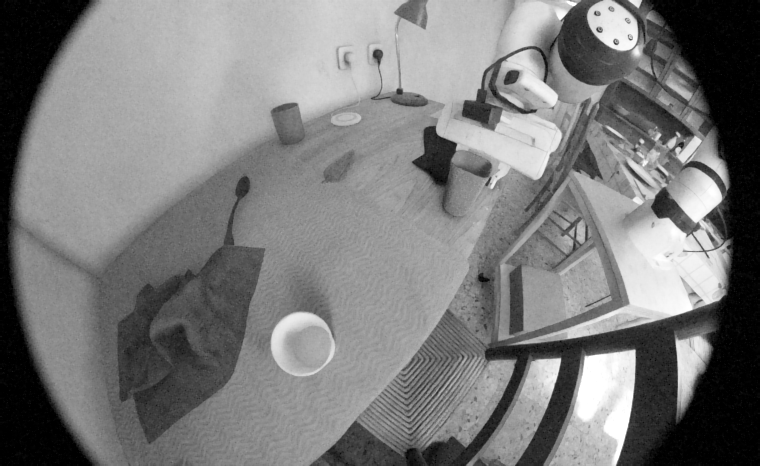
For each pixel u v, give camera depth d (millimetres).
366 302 248
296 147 490
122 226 287
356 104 686
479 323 877
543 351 252
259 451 130
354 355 208
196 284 207
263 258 287
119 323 192
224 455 119
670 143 808
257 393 173
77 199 171
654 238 197
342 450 553
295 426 154
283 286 261
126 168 251
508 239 1178
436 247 295
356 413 171
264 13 291
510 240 1173
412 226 320
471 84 1524
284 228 323
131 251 294
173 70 234
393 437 326
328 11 391
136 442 90
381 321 233
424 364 431
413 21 430
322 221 330
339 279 268
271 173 422
